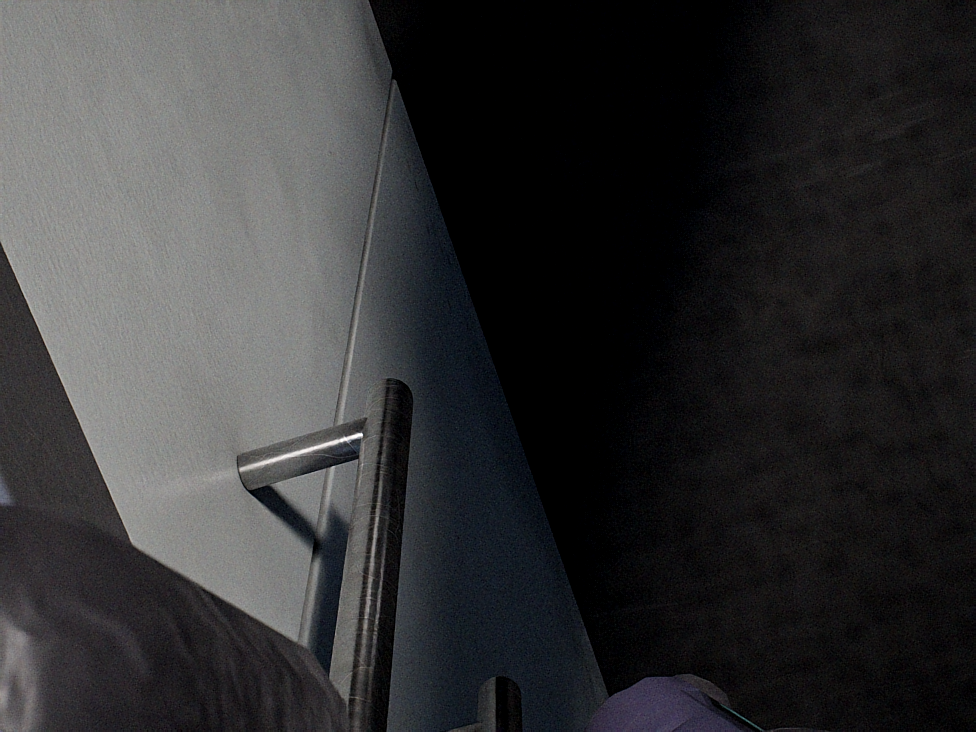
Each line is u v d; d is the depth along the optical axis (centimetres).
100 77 48.5
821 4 112.6
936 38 113.4
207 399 49.5
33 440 25.7
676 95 114.6
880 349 120.6
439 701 67.3
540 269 118.7
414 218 95.5
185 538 44.4
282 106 70.6
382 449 48.0
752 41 113.4
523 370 121.1
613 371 121.1
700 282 118.9
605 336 120.3
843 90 114.5
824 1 112.6
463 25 113.1
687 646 128.4
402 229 90.6
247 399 53.5
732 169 116.3
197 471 46.8
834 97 114.7
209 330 51.7
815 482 123.9
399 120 100.5
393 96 101.0
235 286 55.9
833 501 124.4
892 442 122.9
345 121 83.5
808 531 125.2
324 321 66.8
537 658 93.1
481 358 105.0
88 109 46.7
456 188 116.8
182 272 50.7
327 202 73.8
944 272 118.7
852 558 125.9
